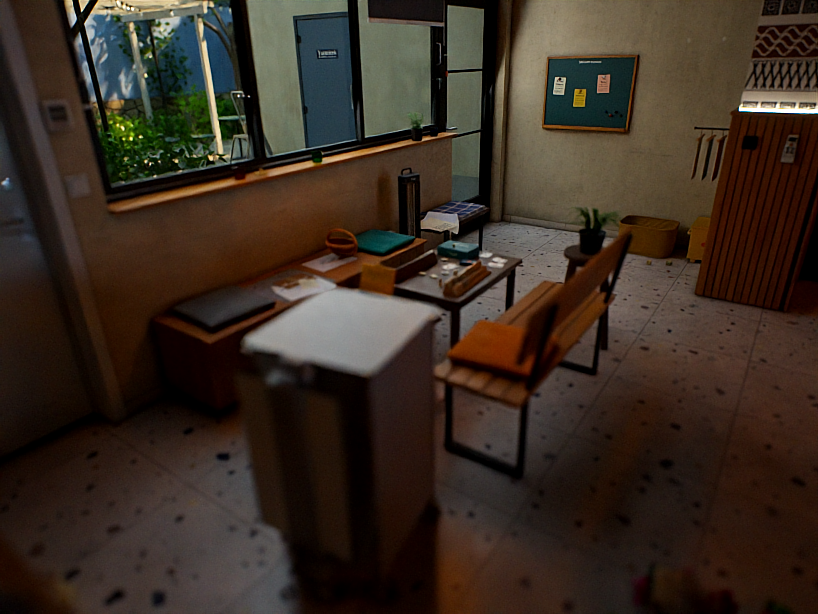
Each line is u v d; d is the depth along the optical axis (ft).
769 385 9.353
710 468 7.524
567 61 15.969
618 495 7.101
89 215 7.773
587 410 8.810
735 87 13.890
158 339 9.010
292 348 4.997
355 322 5.463
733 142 11.394
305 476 4.936
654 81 14.894
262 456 5.178
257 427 5.039
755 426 8.342
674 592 5.502
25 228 7.591
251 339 5.177
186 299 9.381
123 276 8.378
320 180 11.390
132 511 7.031
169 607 5.778
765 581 5.906
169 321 8.794
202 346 8.230
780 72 10.624
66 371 8.497
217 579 6.078
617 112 15.664
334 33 20.181
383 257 11.404
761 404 8.856
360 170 12.358
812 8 10.036
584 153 16.655
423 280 10.088
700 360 10.159
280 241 10.853
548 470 7.557
